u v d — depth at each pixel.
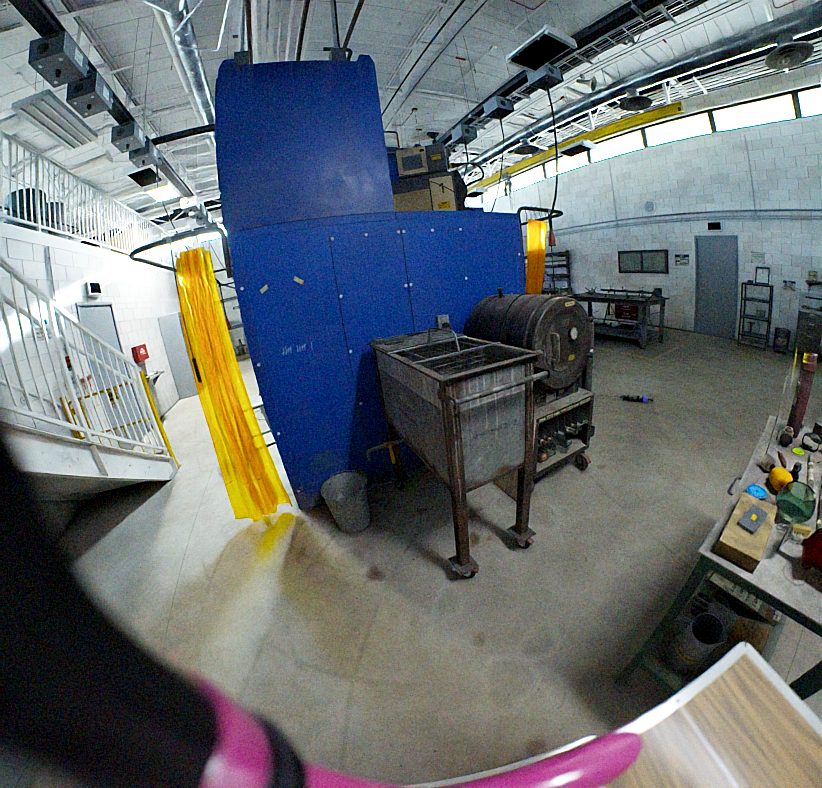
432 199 2.340
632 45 2.410
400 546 1.635
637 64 3.444
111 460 1.639
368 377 2.001
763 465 0.578
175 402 5.216
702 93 2.861
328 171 1.574
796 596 0.244
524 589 1.238
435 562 1.493
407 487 2.173
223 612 1.185
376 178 1.698
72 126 1.170
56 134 1.122
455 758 0.572
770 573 0.320
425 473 2.314
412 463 2.311
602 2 2.126
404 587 1.358
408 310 2.001
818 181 1.872
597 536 1.431
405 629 1.129
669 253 5.304
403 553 1.581
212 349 8.787
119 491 2.265
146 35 1.686
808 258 2.515
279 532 1.806
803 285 2.743
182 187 3.898
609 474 1.899
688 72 2.181
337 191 1.631
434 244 1.957
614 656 0.799
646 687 0.625
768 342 3.653
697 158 3.823
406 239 1.874
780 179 2.483
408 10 2.749
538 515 1.697
